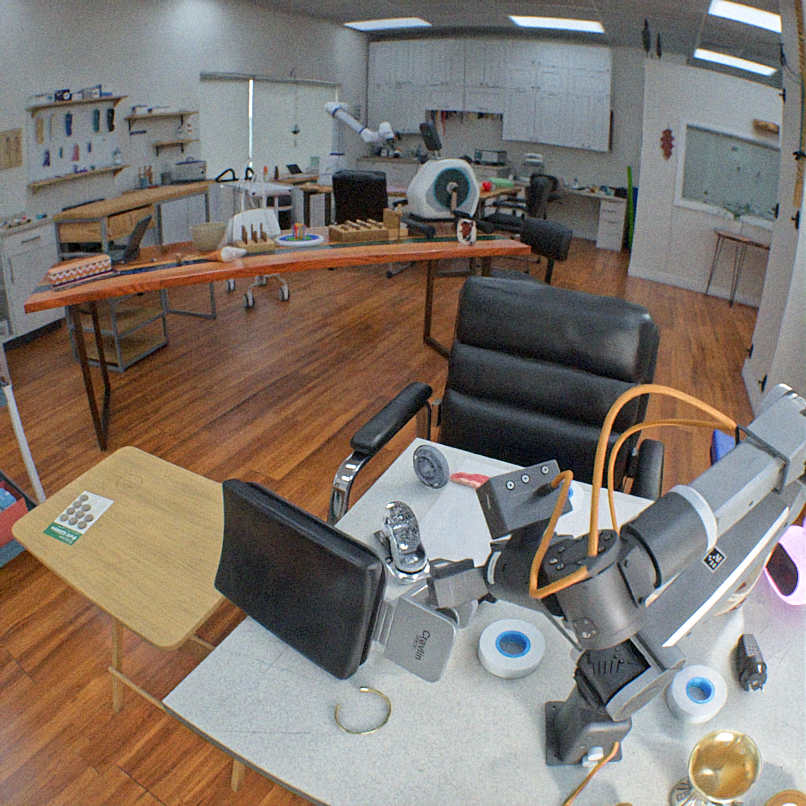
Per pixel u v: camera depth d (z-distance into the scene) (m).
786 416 0.362
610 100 6.138
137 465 1.079
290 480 2.153
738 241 4.408
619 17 4.601
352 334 3.609
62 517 0.890
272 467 2.228
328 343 3.460
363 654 0.571
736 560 0.398
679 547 0.323
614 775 0.427
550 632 0.634
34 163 3.440
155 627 0.702
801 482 0.369
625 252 6.777
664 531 0.329
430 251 2.505
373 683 0.567
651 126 4.768
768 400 0.399
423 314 4.010
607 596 0.318
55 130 3.500
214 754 1.054
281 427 2.521
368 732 0.500
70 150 3.730
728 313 4.565
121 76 3.928
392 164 7.741
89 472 1.039
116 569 0.799
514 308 1.250
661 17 4.154
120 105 4.052
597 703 0.429
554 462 0.435
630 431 0.512
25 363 3.105
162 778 0.955
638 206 5.194
